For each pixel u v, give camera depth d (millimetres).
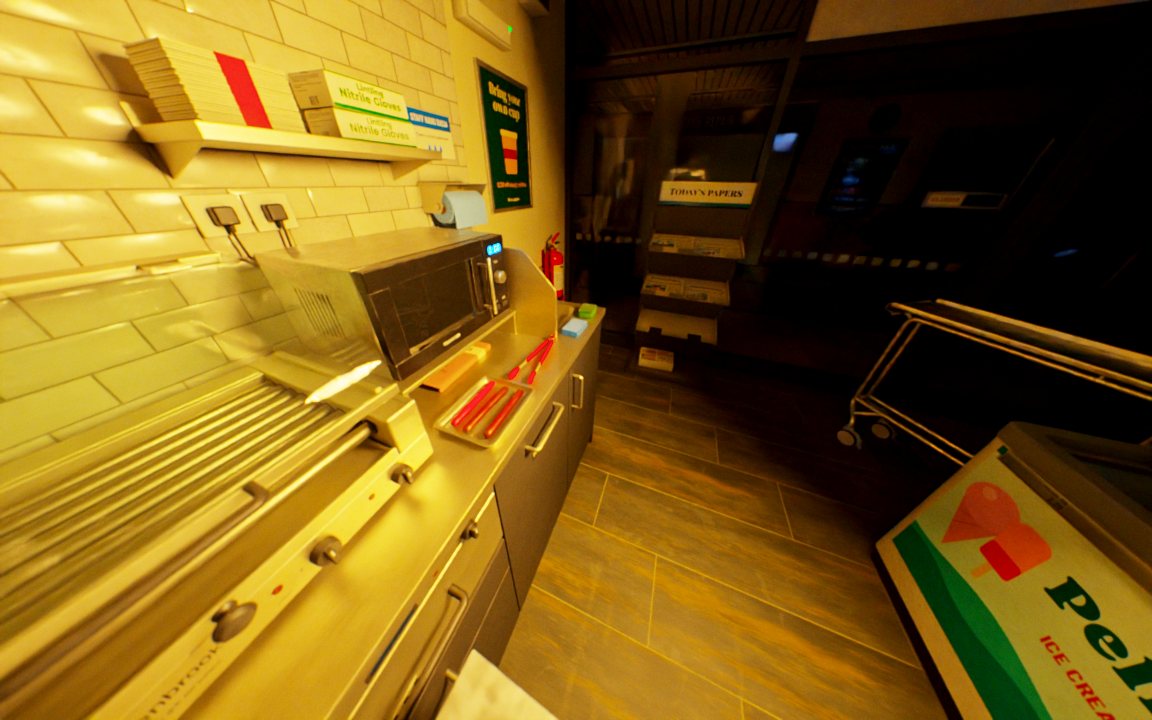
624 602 1095
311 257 591
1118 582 607
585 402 1356
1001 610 778
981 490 875
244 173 631
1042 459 755
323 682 328
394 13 855
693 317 2294
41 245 445
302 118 706
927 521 1012
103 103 468
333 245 697
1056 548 702
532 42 1531
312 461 421
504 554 744
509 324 1061
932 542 982
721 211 1922
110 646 292
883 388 2085
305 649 350
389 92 732
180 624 307
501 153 1445
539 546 1062
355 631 365
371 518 486
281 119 553
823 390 2242
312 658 344
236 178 621
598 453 1692
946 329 1374
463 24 1097
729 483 1535
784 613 1074
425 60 975
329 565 427
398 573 419
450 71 1076
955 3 1282
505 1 1288
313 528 385
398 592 400
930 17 1322
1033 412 1836
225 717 306
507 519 718
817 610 1083
